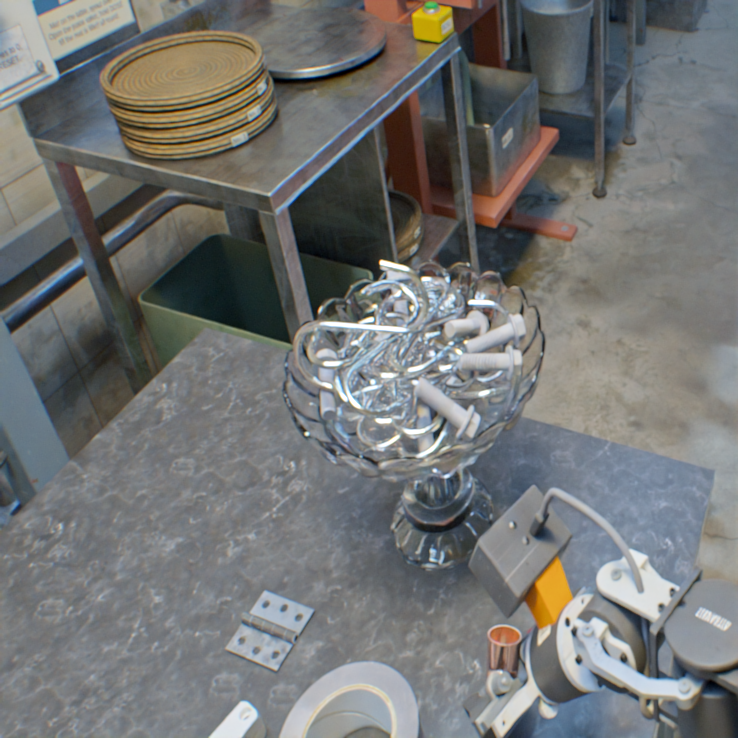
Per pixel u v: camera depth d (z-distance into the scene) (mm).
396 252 1704
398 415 710
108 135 1395
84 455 937
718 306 2510
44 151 1390
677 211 2917
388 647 762
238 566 827
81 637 769
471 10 2268
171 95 1285
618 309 2498
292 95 1515
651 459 934
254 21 1797
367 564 829
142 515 874
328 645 763
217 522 867
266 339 1521
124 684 735
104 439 955
